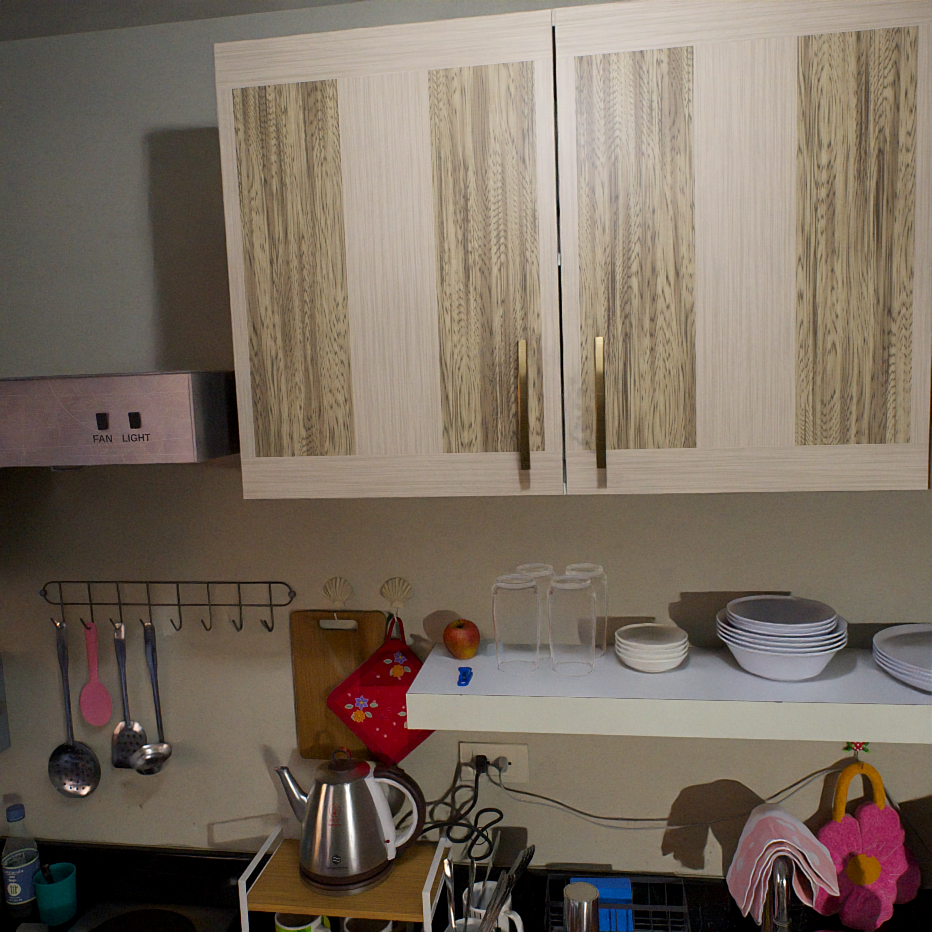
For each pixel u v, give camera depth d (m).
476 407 1.069
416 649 1.458
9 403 1.102
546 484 1.067
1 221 1.482
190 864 1.552
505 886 1.328
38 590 1.557
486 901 1.463
